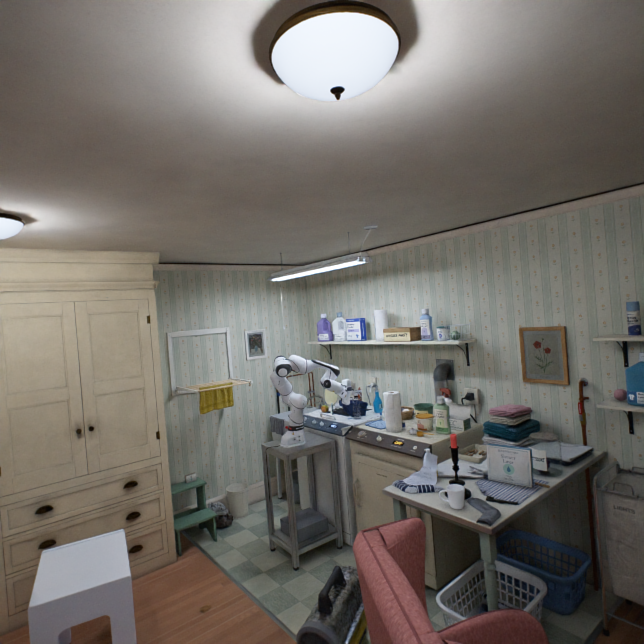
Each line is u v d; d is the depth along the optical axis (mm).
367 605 1482
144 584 3134
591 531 2686
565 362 2774
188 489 3712
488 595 1920
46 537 2885
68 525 2960
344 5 827
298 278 4873
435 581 2766
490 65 1096
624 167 2089
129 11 812
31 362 2880
